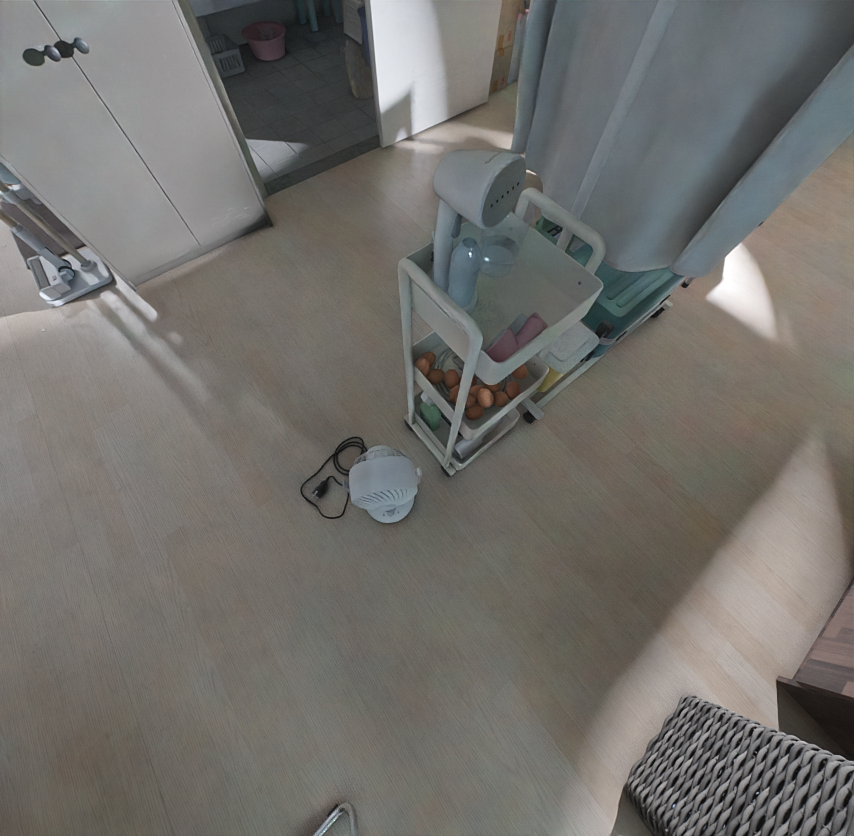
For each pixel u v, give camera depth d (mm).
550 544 1113
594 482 1201
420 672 966
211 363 1388
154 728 908
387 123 1924
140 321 1472
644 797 804
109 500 1155
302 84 2334
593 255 605
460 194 437
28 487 1170
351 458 1227
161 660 971
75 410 1293
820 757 620
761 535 1133
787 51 415
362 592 1049
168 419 1282
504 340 568
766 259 1677
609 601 1047
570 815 849
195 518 1134
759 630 1019
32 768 873
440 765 885
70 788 858
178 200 1406
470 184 425
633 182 628
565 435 1274
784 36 407
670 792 768
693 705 900
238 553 1091
